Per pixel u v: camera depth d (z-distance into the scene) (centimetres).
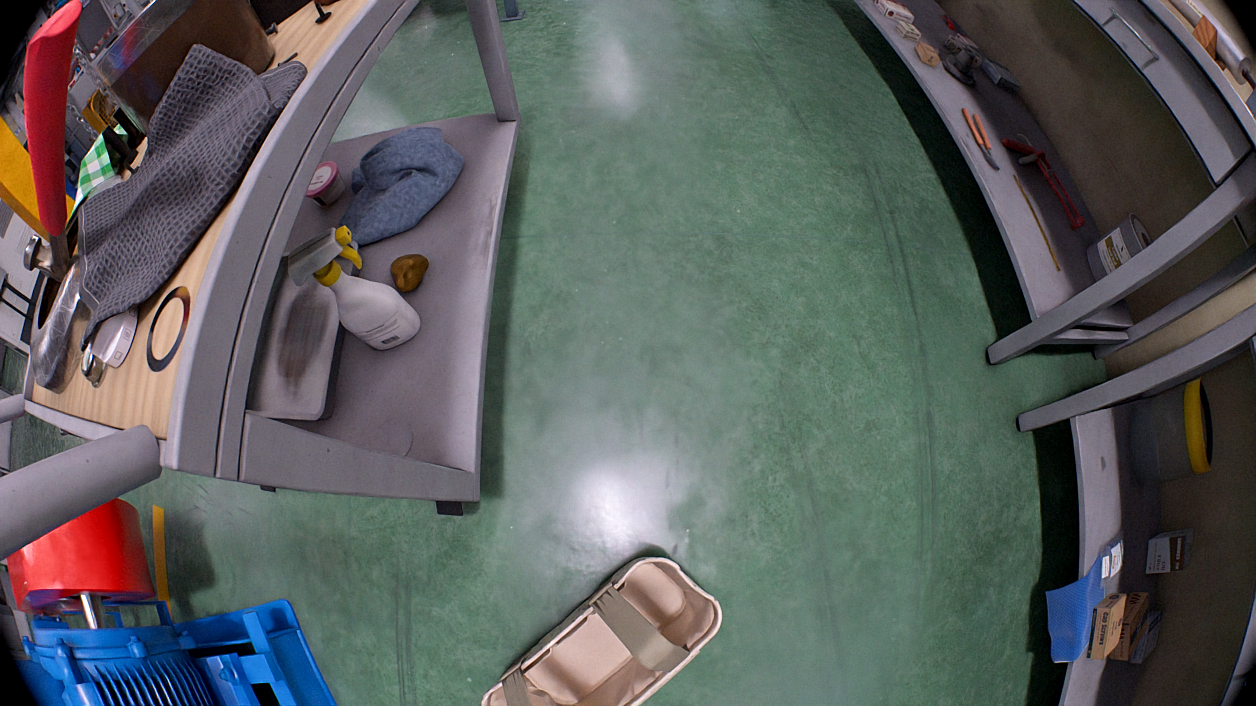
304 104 19.1
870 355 81.9
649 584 67.0
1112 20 21.3
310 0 28.6
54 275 11.3
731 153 98.2
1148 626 34.9
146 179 17.3
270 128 17.8
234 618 57.0
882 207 95.0
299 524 67.4
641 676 53.0
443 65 111.7
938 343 83.3
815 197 94.7
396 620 63.1
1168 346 54.9
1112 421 58.1
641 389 78.8
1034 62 85.7
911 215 94.9
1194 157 30.4
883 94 112.7
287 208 19.7
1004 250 93.8
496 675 61.0
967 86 92.9
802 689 60.6
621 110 102.5
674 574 61.8
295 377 58.1
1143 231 54.3
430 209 68.0
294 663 52.2
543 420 76.5
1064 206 75.6
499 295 84.2
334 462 25.1
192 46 13.5
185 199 15.9
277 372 58.3
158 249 15.3
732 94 106.5
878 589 66.8
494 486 72.4
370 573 65.7
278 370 58.5
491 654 62.3
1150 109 41.7
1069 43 64.2
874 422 77.4
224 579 60.7
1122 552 45.5
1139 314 66.8
